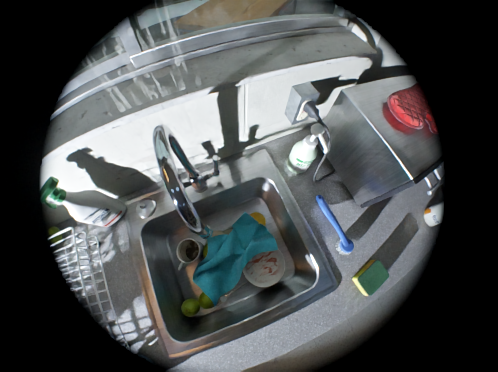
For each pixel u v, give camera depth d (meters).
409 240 0.514
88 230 0.531
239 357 0.407
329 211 0.534
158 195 0.576
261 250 0.624
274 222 0.711
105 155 0.395
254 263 0.649
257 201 0.745
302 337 0.424
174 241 0.685
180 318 0.523
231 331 0.432
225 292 0.610
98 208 0.444
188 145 0.496
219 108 0.422
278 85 0.428
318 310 0.450
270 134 0.621
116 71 0.352
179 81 0.347
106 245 0.515
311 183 0.592
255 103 0.455
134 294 0.464
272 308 0.454
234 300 0.607
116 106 0.325
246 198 0.737
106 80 0.342
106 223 0.508
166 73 0.358
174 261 0.657
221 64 0.366
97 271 0.464
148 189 0.586
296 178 0.599
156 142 0.229
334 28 0.427
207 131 0.477
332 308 0.451
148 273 0.486
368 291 0.436
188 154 0.533
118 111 0.320
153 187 0.589
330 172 0.600
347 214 0.552
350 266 0.492
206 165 0.619
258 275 0.627
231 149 0.605
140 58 0.333
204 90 0.338
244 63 0.367
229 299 0.608
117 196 0.569
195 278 0.601
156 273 0.521
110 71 0.354
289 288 0.539
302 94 0.434
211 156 0.594
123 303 0.453
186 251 0.665
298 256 0.601
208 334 0.431
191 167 0.453
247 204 0.740
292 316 0.446
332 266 0.494
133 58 0.326
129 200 0.567
